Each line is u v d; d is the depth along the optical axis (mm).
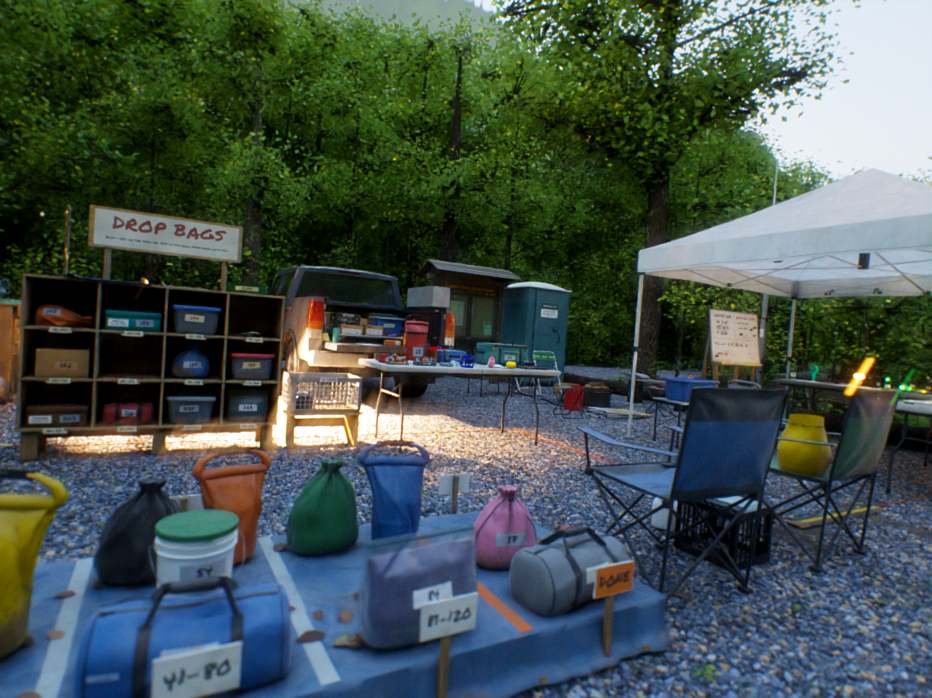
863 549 3023
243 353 4276
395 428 5647
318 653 1469
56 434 3863
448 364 4754
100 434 3994
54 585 1736
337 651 1485
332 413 4501
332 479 2136
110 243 3993
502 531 2049
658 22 10403
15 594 1350
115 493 3078
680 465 2069
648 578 2206
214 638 1286
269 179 14797
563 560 1799
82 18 32015
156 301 4191
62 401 3935
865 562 2830
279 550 2099
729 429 2109
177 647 1241
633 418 7658
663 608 1940
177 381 3930
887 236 3900
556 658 1681
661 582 2125
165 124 19934
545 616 1753
